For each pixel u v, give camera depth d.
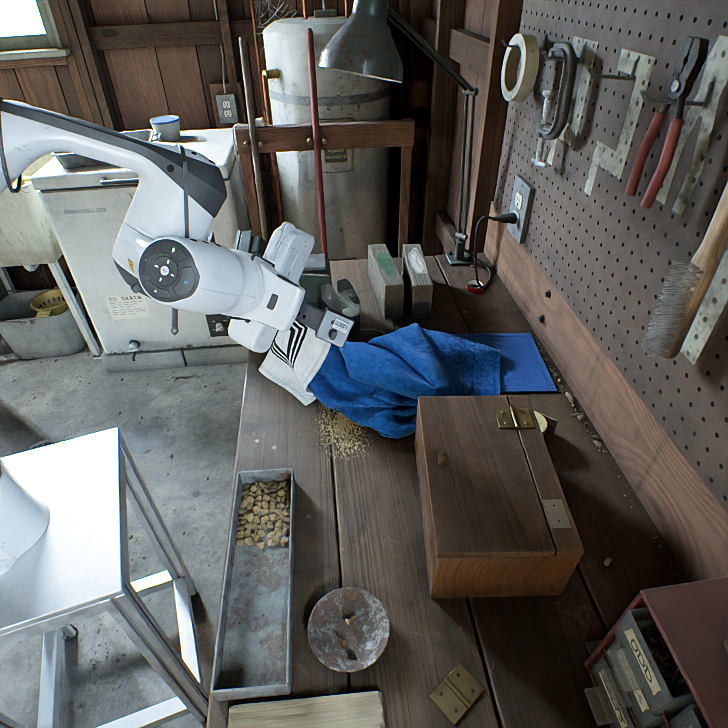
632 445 0.741
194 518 1.711
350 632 0.589
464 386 0.906
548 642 0.580
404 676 0.553
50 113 0.505
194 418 2.089
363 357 0.886
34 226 1.936
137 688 1.296
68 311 2.312
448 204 2.088
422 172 2.518
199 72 2.248
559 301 0.942
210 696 0.538
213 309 0.584
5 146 0.487
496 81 1.262
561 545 0.559
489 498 0.610
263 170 2.567
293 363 0.897
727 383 0.532
